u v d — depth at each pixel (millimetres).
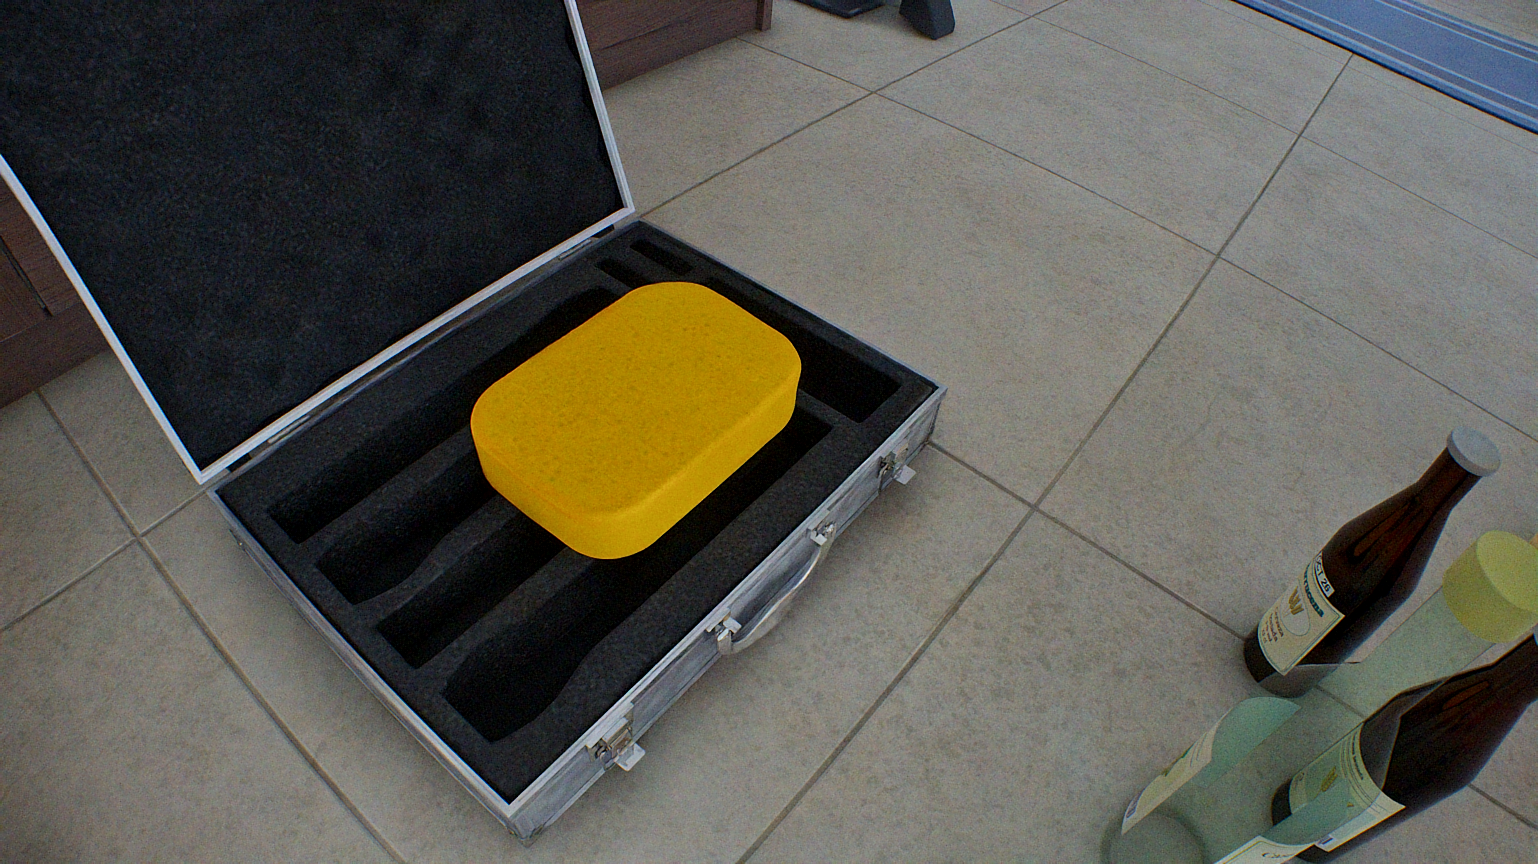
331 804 448
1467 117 1316
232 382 523
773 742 503
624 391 528
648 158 899
